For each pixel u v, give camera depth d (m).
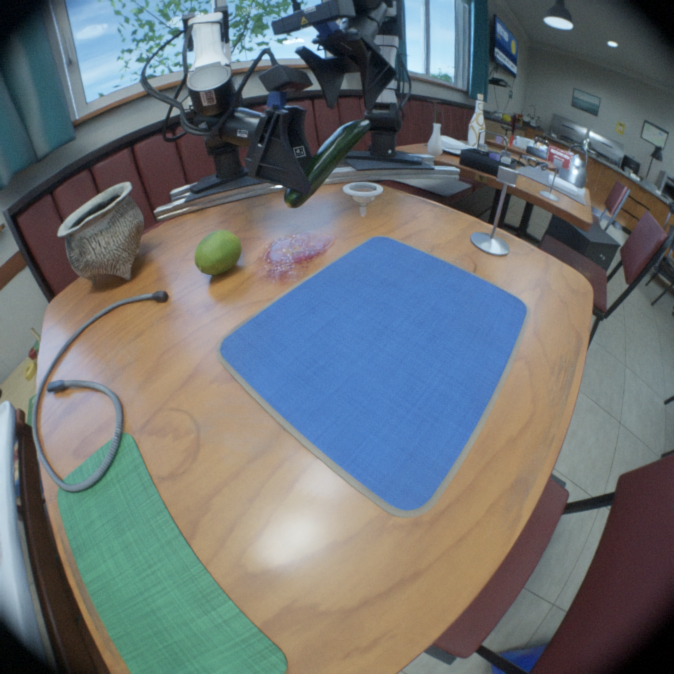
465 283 0.309
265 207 0.494
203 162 0.779
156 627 0.081
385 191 0.527
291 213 0.464
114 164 0.556
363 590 0.121
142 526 0.139
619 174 2.002
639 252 0.528
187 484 0.170
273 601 0.115
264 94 0.760
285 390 0.225
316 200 0.501
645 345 1.067
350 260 0.345
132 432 0.197
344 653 0.087
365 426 0.201
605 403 0.881
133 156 0.600
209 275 0.348
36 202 0.403
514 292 0.302
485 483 0.164
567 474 0.720
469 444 0.183
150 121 0.608
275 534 0.150
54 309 0.340
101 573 0.099
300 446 0.195
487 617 0.225
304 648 0.089
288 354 0.250
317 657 0.084
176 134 0.659
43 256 0.493
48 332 0.297
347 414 0.208
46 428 0.184
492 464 0.173
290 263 0.353
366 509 0.161
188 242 0.425
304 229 0.416
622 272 1.647
